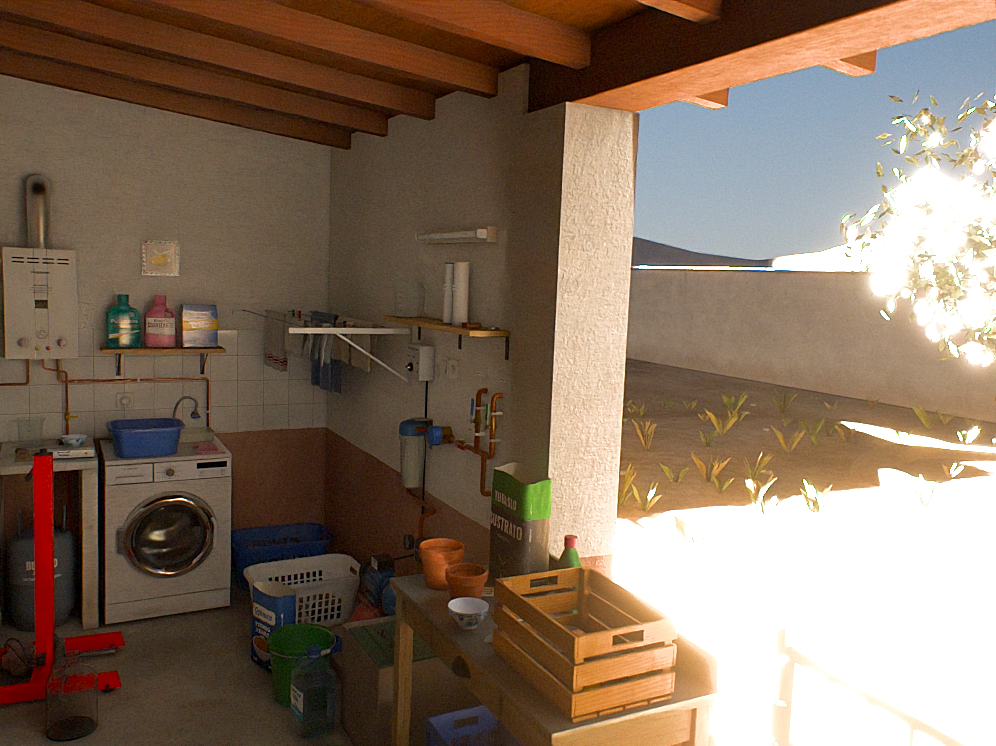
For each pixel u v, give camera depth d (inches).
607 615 91.85
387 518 171.99
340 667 151.00
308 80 136.71
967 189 319.53
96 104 178.85
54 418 181.97
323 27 113.75
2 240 173.93
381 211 172.18
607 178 114.18
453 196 141.18
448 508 145.05
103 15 122.50
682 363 720.98
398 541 166.62
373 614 147.85
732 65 88.75
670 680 82.33
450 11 97.02
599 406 117.97
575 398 115.94
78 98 177.23
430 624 99.98
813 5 75.41
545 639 88.40
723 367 677.02
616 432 119.86
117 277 184.37
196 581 176.41
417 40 117.97
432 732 110.05
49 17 119.54
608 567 121.99
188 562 173.81
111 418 187.09
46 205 171.58
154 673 151.29
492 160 128.47
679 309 723.33
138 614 171.96
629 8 96.58
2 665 145.57
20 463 159.99
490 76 125.81
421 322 137.01
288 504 207.80
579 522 118.68
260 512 204.82
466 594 101.12
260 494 204.30
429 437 142.72
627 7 96.35
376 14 109.49
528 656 84.39
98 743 129.32
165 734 132.17
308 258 203.02
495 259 128.13
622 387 119.43
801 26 76.60
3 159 172.45
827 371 586.76
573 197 112.05
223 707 140.54
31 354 170.92
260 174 195.67
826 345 587.15
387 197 168.96
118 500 167.58
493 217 128.49
